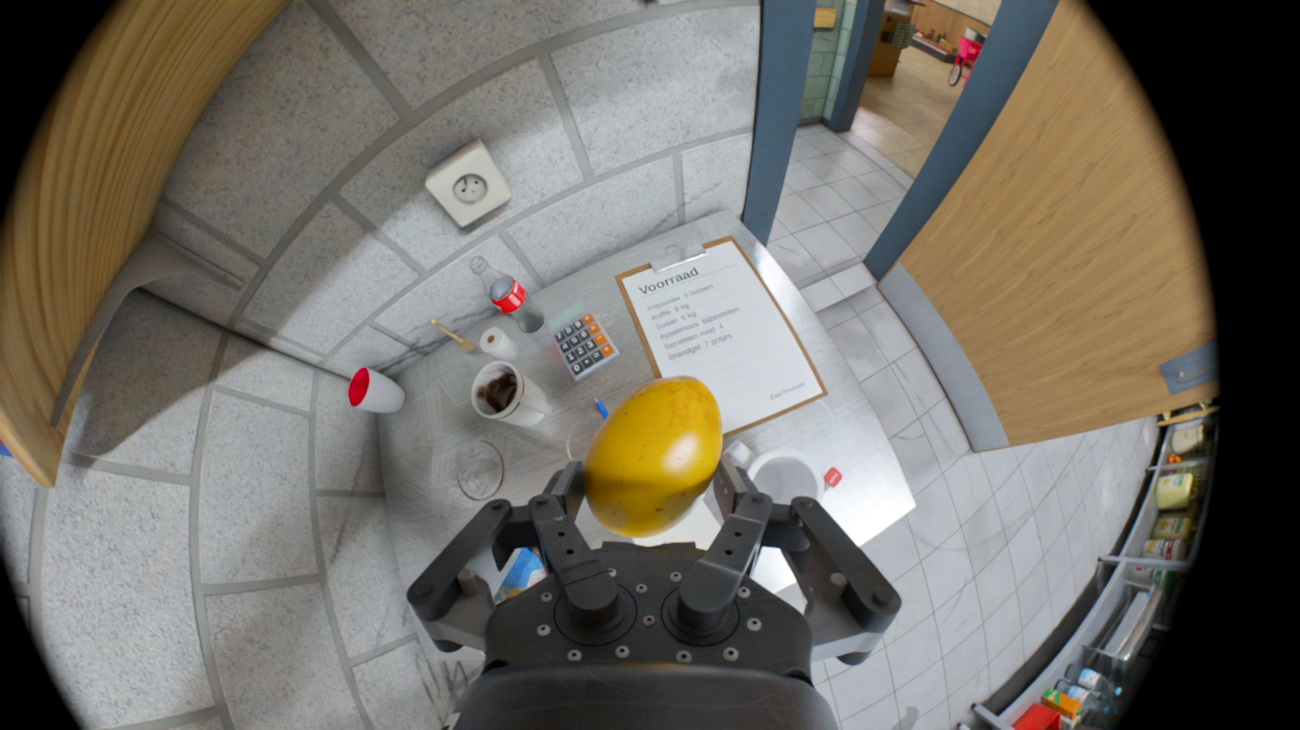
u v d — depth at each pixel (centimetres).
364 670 27.3
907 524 83.5
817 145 153.5
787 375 36.8
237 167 13.9
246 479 25.6
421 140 24.0
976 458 77.2
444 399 51.9
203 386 22.1
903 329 106.5
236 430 26.2
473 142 26.2
